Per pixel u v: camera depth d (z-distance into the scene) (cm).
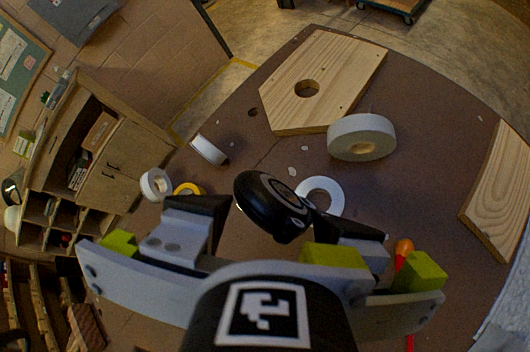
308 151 26.5
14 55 39.9
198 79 166.5
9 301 50.4
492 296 12.2
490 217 14.4
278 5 183.3
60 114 68.8
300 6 176.8
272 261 5.8
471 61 97.4
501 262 12.8
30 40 44.8
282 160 27.2
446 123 21.1
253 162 28.6
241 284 5.1
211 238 9.0
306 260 6.5
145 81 132.0
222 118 33.2
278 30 169.7
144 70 125.7
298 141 27.4
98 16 68.7
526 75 69.9
